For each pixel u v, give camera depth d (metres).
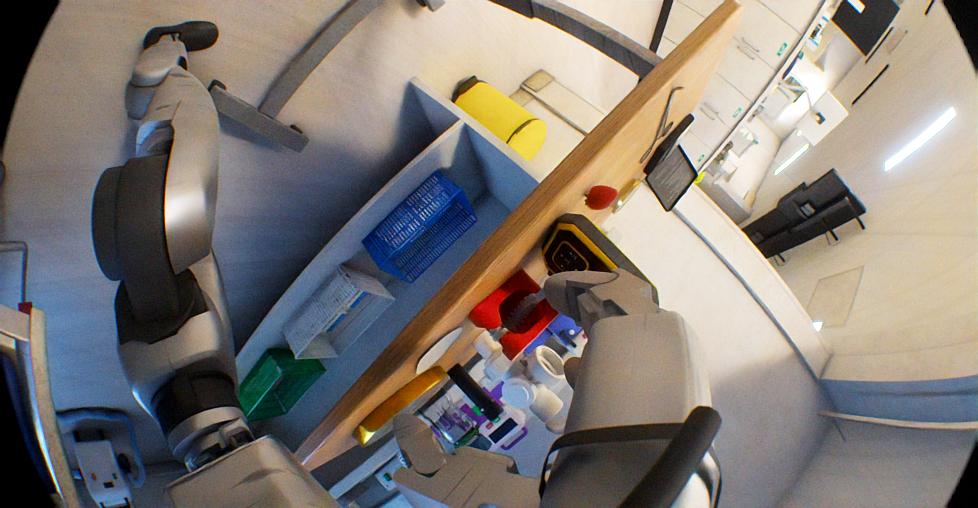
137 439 0.717
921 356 0.348
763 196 5.178
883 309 0.943
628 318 0.092
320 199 1.109
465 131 0.969
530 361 0.416
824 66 3.467
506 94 1.494
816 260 2.139
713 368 1.120
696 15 1.570
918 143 0.789
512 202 1.233
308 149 0.904
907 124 0.976
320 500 0.135
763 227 2.897
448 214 1.307
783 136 5.929
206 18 0.346
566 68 1.673
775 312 1.101
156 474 0.847
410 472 0.088
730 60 1.647
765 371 1.073
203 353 0.160
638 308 0.102
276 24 0.512
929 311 0.490
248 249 0.957
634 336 0.082
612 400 0.065
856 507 0.370
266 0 0.439
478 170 1.219
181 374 0.144
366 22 0.707
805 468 0.880
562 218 0.266
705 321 1.173
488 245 0.235
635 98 0.222
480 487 0.077
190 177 0.148
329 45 0.616
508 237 0.233
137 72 0.158
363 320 1.332
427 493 0.078
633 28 1.790
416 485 0.082
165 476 0.919
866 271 1.288
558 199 0.230
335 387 1.271
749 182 5.552
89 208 0.298
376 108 1.002
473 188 1.300
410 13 0.782
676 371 0.064
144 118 0.142
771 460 0.948
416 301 1.327
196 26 0.329
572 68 1.717
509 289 0.301
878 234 1.271
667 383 0.062
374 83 0.912
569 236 0.261
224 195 0.736
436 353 0.303
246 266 0.996
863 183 1.738
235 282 0.990
